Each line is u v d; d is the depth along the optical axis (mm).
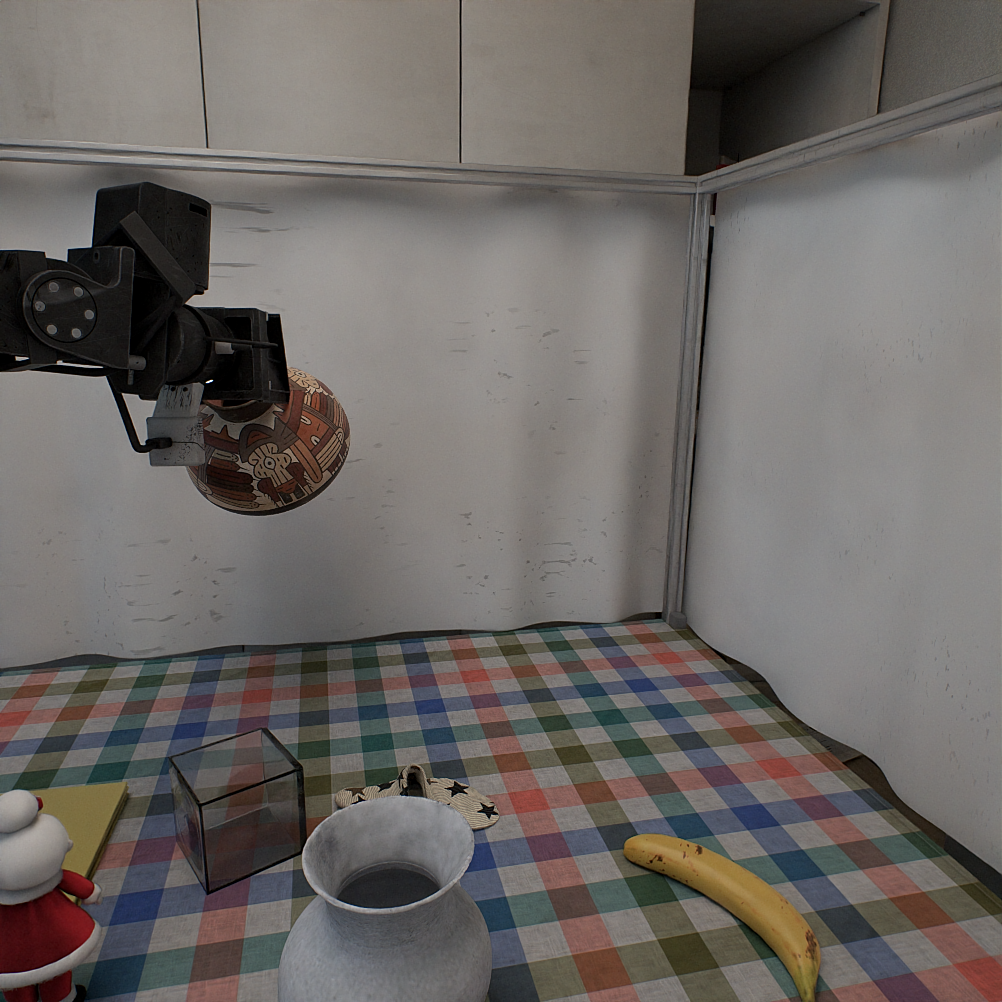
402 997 390
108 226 514
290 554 976
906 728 689
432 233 924
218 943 528
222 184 866
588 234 967
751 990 497
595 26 1191
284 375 707
